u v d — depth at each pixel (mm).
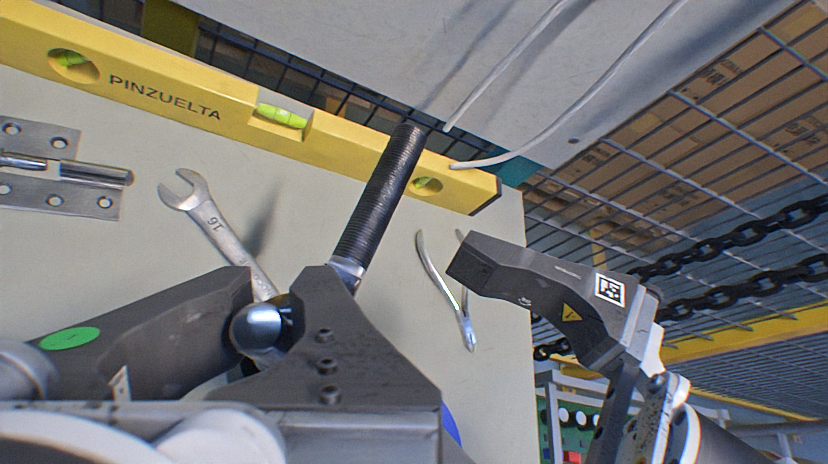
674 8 311
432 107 481
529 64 428
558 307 228
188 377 134
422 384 89
